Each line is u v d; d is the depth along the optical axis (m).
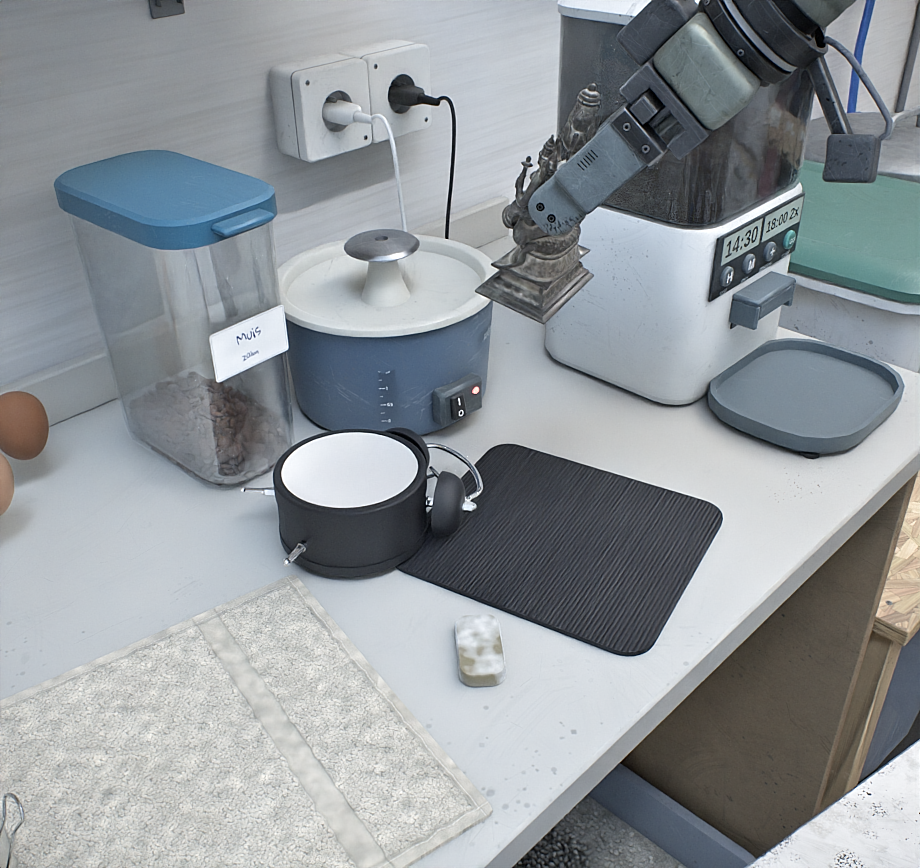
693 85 0.487
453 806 0.541
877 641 1.132
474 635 0.641
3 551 0.745
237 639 0.654
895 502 0.979
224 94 0.911
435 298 0.866
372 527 0.679
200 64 0.883
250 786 0.556
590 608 0.668
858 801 0.641
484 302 0.818
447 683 0.621
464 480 0.798
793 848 0.614
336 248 0.926
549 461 0.817
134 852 0.523
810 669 1.150
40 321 0.868
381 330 0.778
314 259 0.913
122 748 0.581
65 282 0.870
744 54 0.485
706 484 0.791
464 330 0.816
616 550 0.718
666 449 0.835
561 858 1.410
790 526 0.743
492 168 1.210
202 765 0.569
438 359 0.814
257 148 0.959
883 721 1.571
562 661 0.634
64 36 0.790
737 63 0.483
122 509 0.785
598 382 0.933
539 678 0.623
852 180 0.497
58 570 0.725
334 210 1.057
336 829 0.531
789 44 0.476
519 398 0.913
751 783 1.307
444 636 0.656
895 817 0.630
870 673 1.158
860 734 1.207
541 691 0.614
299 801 0.547
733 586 0.689
